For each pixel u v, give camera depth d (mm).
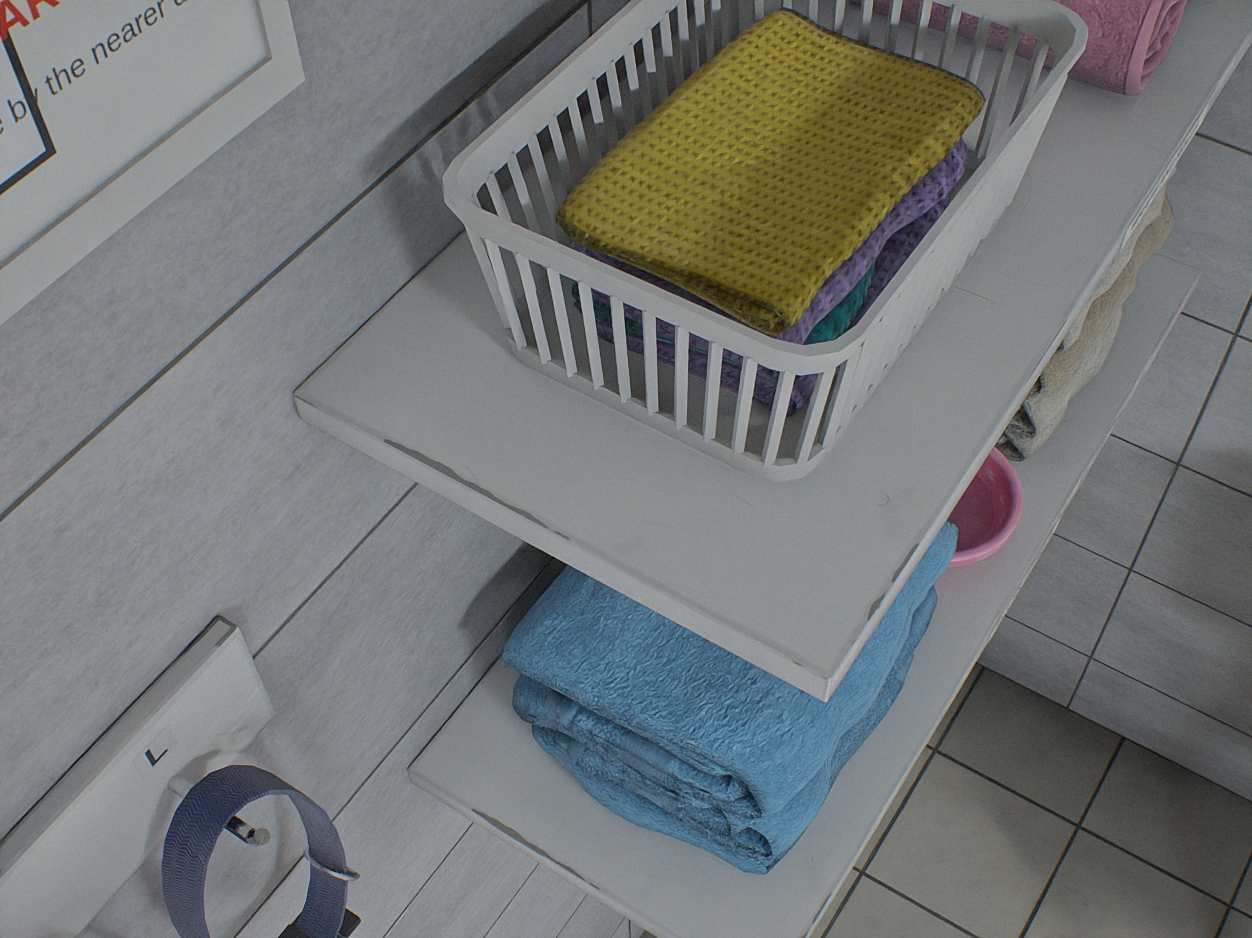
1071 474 1073
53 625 576
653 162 630
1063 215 706
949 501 602
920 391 638
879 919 1785
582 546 591
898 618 875
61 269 477
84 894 652
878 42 795
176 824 659
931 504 599
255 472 651
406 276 686
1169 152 733
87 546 573
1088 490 1642
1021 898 1797
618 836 906
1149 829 1848
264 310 605
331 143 594
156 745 650
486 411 636
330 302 643
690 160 632
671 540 591
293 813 830
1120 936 1762
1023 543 1036
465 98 662
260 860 820
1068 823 1857
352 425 634
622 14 647
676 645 853
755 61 670
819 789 859
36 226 462
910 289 568
